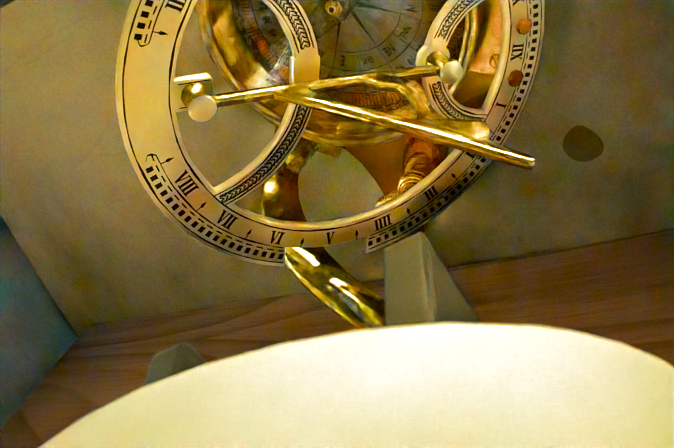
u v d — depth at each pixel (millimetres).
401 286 70
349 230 181
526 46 172
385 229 185
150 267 301
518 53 172
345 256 264
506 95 178
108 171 282
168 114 145
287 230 173
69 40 256
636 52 192
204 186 158
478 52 192
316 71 154
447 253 249
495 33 187
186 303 305
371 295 176
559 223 229
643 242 215
